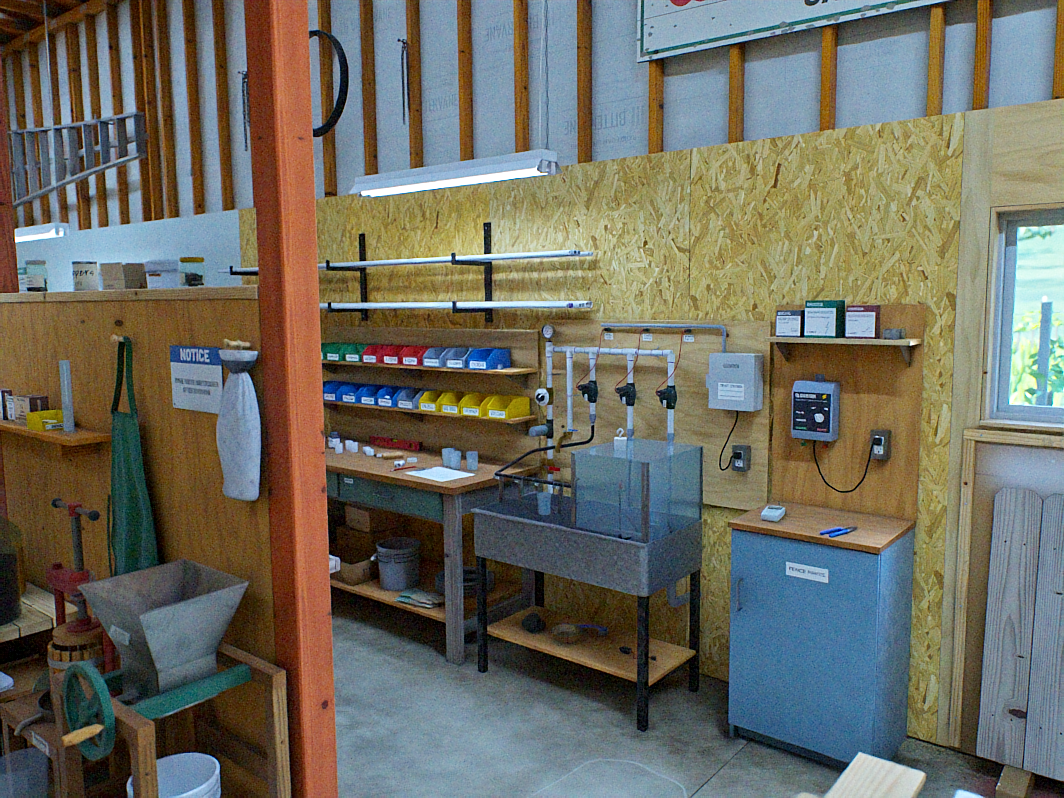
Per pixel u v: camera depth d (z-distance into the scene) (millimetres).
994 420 3128
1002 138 3008
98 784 2790
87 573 2673
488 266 4573
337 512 5292
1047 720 2974
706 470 3856
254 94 2274
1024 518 3027
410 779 3155
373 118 5168
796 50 3528
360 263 4895
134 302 2807
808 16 3388
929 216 3183
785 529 3198
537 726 3537
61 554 3385
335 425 5554
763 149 3566
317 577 2422
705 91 3802
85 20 7271
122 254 7219
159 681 2250
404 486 4223
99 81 7375
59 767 2460
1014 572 3044
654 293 3963
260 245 2322
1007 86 3060
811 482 3551
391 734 3484
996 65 3076
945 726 3319
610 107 4124
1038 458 3025
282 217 2258
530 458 4518
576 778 3150
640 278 4004
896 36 3279
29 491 3535
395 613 4832
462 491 4035
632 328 4035
